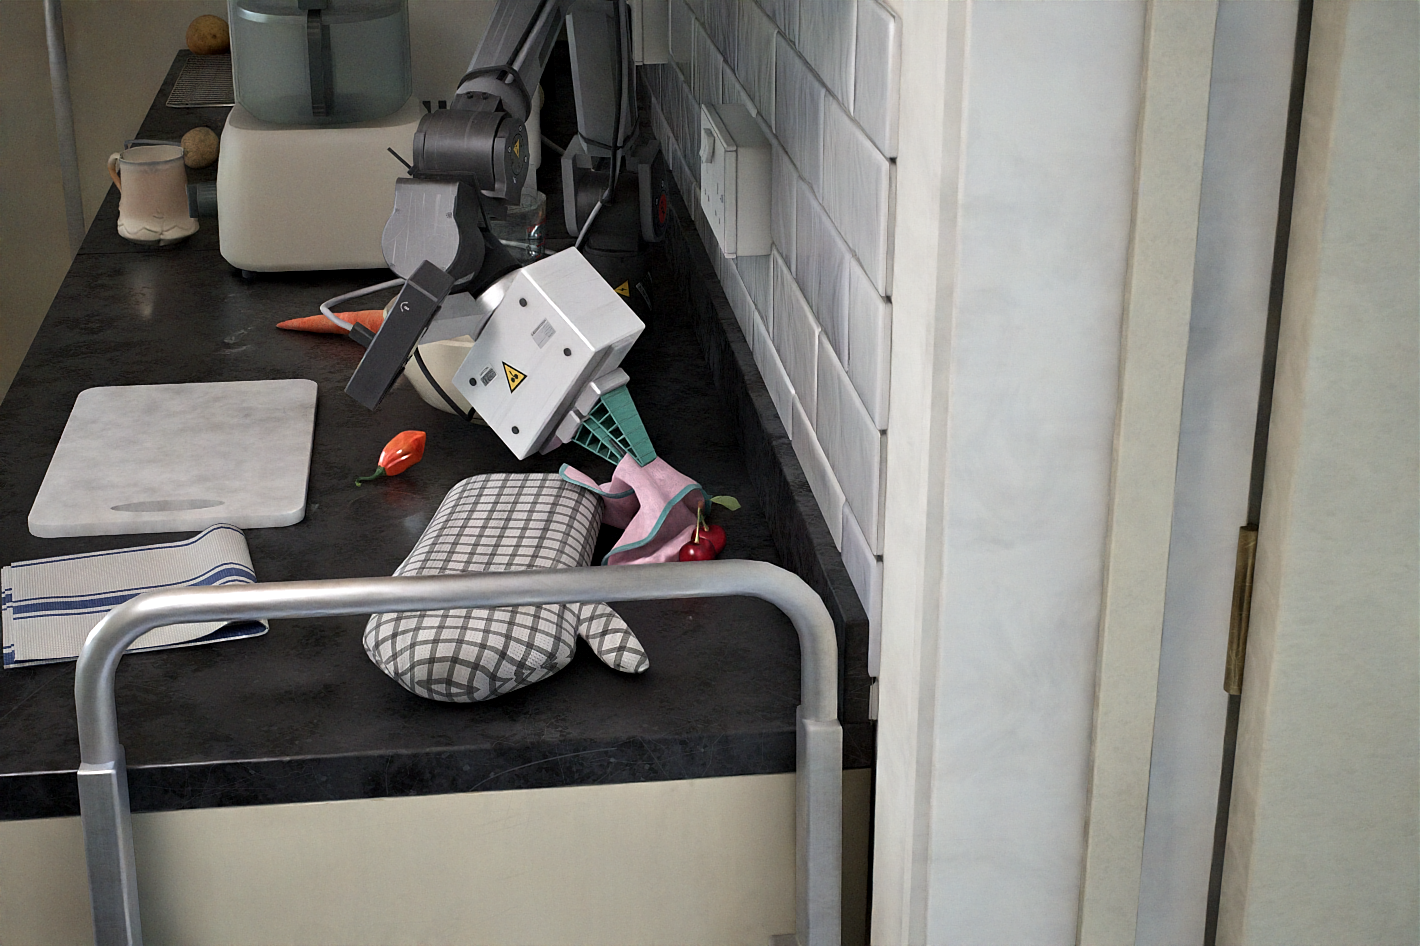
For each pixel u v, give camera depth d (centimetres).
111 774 124.8
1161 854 121.9
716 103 192.4
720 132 164.9
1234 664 117.1
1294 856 117.5
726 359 181.5
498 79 162.0
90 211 336.6
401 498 167.0
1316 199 104.6
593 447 158.0
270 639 144.6
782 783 134.8
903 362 113.4
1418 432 108.9
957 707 116.8
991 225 106.9
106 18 326.1
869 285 127.3
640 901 136.8
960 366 109.5
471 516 152.5
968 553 113.4
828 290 140.2
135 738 132.2
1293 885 118.2
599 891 136.1
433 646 134.9
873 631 131.4
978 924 122.2
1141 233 106.7
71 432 176.9
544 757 132.1
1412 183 103.9
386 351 152.0
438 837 133.3
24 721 134.1
